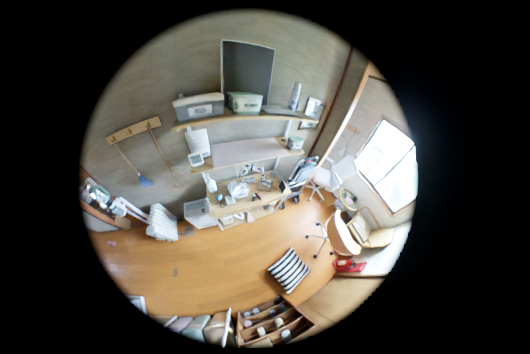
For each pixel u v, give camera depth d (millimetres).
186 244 1222
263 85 524
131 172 639
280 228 1505
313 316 450
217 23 207
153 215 895
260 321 524
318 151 1274
